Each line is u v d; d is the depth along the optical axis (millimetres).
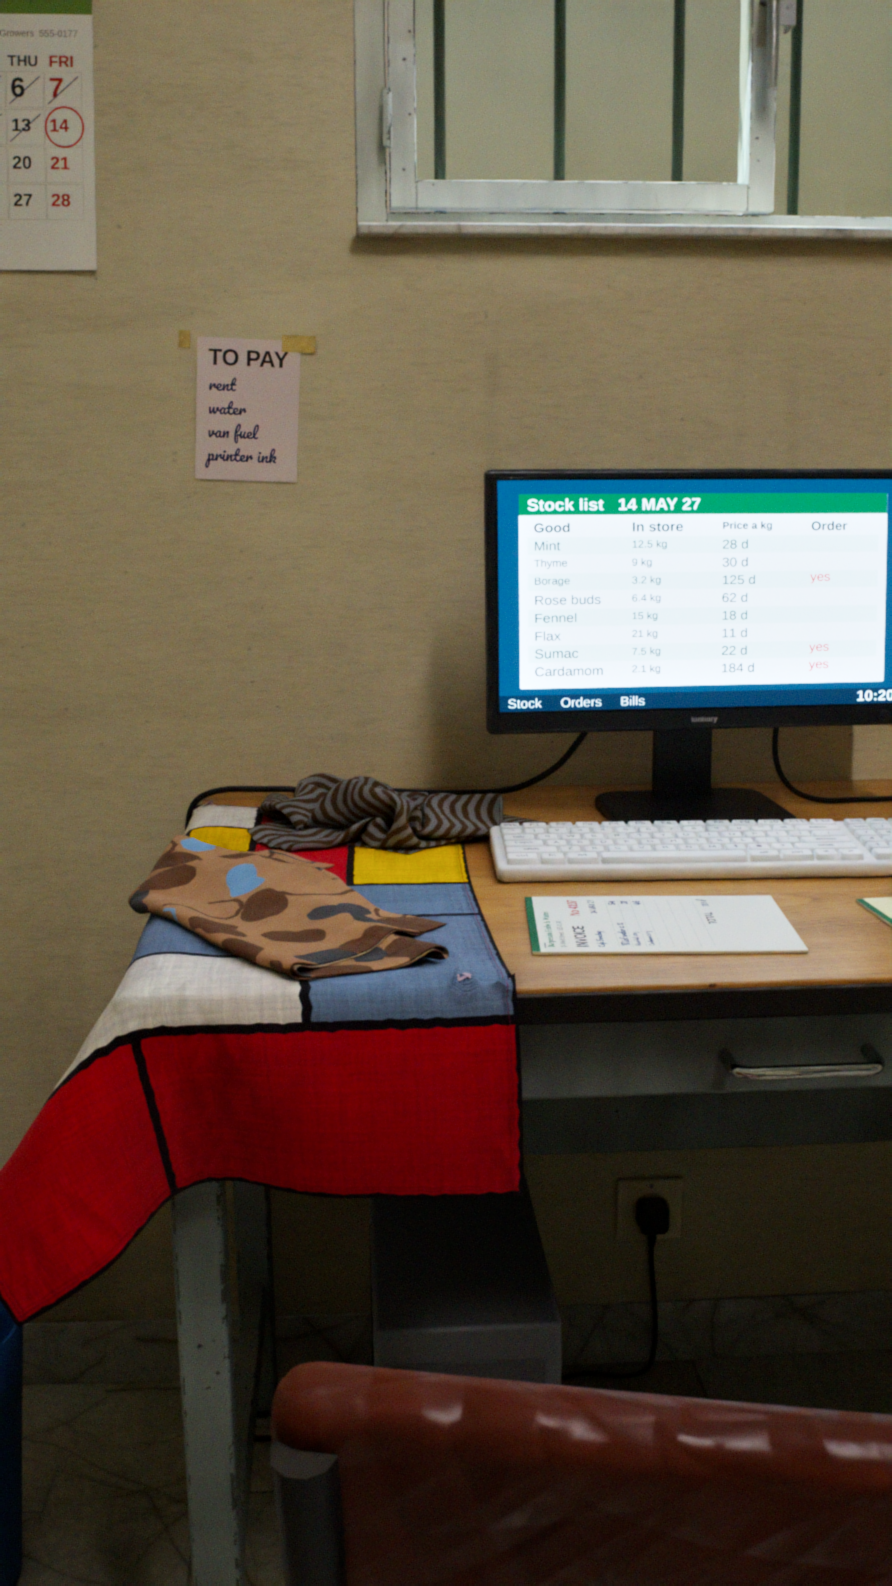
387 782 1761
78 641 1705
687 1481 455
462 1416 471
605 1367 1929
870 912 1274
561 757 1656
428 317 1654
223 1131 1119
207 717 1732
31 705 1716
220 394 1655
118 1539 1616
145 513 1679
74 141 1587
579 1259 1906
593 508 1515
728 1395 1867
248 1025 1083
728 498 1529
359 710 1741
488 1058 1093
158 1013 1082
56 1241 1052
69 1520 1645
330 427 1672
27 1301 1053
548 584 1521
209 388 1653
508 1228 1552
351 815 1510
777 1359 1941
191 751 1739
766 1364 1930
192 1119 1113
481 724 1753
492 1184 1111
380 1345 1372
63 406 1650
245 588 1704
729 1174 1894
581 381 1678
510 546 1511
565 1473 462
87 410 1652
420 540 1705
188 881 1320
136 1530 1630
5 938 1772
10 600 1690
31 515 1672
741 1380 1897
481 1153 1105
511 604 1520
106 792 1743
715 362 1683
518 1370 1385
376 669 1732
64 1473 1724
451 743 1756
